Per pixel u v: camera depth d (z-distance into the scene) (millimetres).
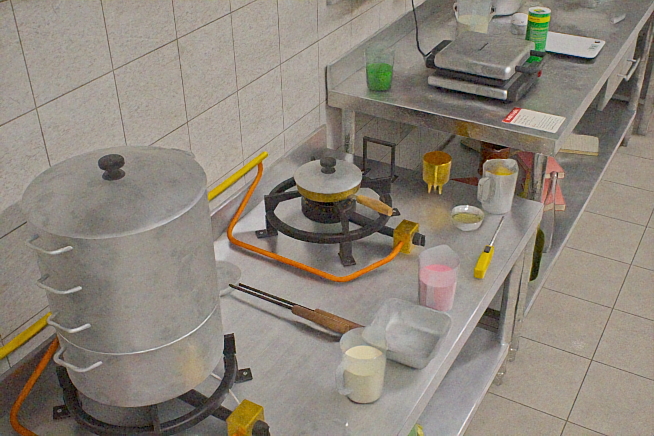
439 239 2001
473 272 1882
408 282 1852
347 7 2354
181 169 1319
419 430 1977
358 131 2656
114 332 1275
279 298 1787
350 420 1494
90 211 1205
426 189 2209
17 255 1467
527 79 2281
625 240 3142
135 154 1350
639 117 4079
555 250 2745
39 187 1280
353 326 1693
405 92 2332
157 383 1352
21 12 1332
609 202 3383
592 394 2440
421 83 2386
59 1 1397
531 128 2124
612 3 3010
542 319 2741
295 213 2111
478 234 2018
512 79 2299
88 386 1369
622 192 3452
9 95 1355
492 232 2025
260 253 1939
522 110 2217
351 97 2326
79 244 1182
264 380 1586
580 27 2788
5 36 1317
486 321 2735
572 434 2307
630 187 3487
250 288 1823
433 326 1696
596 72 2444
